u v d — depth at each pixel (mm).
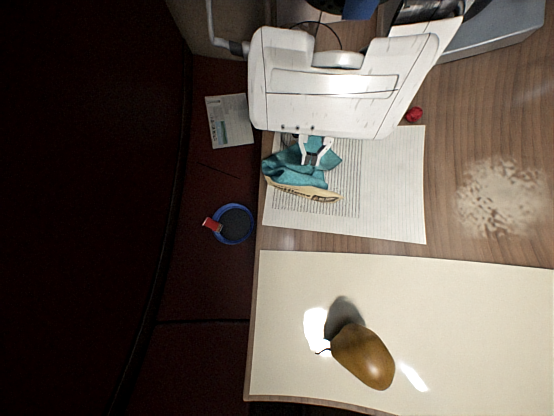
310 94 165
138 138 456
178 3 630
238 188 612
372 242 287
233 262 558
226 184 615
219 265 556
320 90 163
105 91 402
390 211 298
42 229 315
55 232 326
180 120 626
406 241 287
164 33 591
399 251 284
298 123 182
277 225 292
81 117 360
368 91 163
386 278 273
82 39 386
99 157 377
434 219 295
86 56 385
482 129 327
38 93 323
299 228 291
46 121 324
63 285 341
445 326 262
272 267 275
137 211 448
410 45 144
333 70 152
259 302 264
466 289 272
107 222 388
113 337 432
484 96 338
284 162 263
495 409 248
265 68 152
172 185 573
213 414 486
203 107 679
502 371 255
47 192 318
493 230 292
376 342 211
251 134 650
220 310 529
